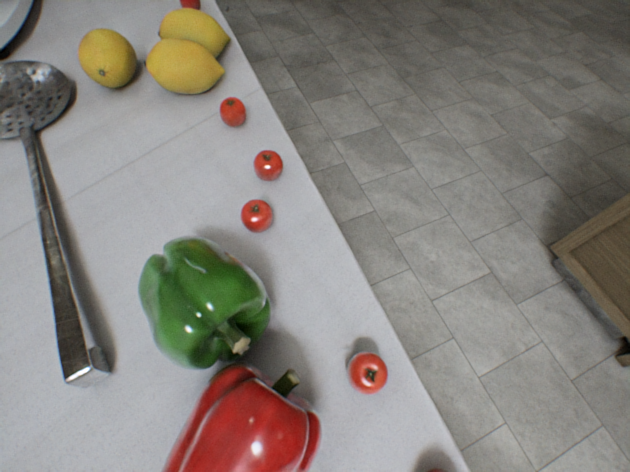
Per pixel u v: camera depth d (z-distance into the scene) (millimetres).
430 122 1709
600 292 1131
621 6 2439
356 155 1573
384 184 1496
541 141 1681
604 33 2233
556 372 1129
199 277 198
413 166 1556
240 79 407
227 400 170
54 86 374
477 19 2233
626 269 1033
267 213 286
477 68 1958
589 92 1901
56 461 213
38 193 295
